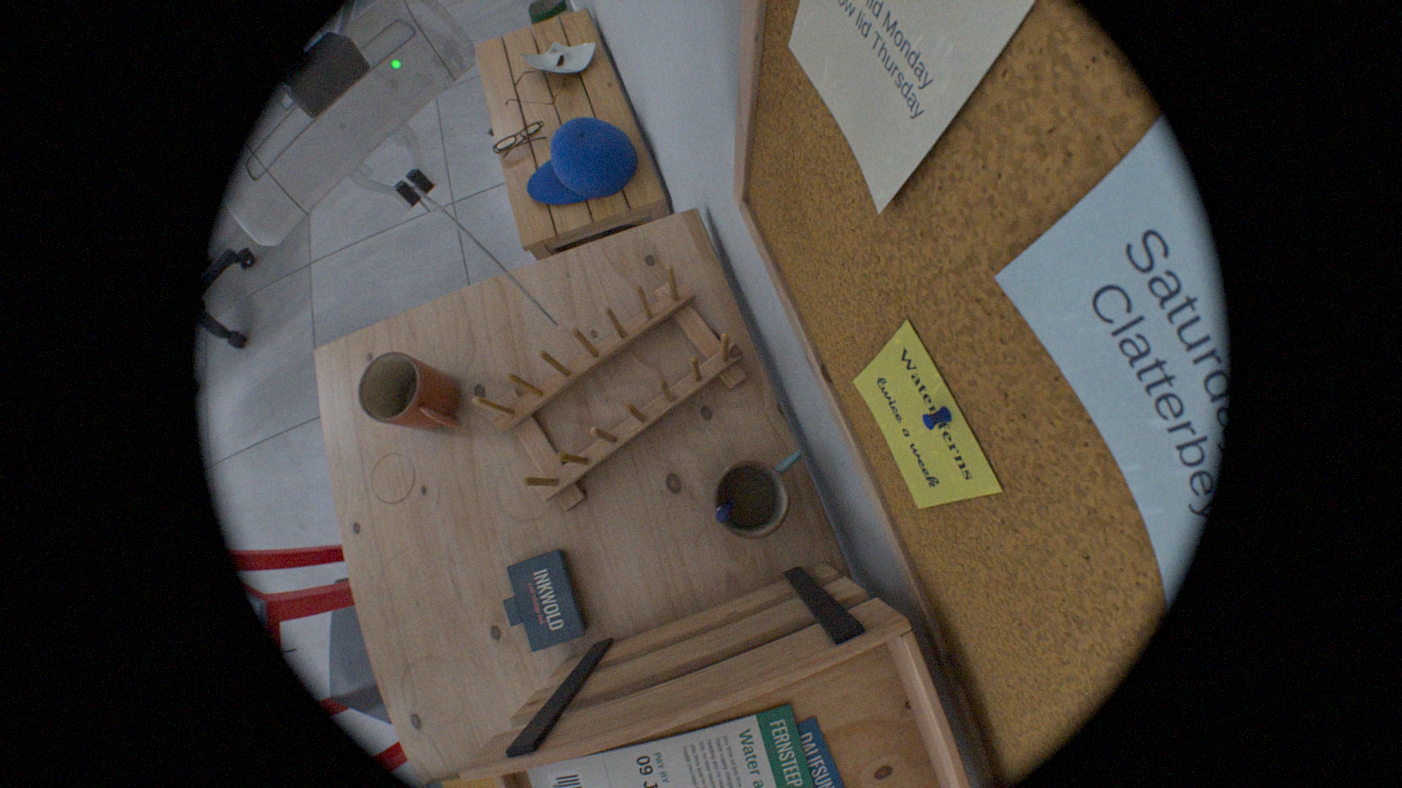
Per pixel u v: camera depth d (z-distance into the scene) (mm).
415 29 258
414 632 501
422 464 556
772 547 526
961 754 370
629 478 549
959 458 213
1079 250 109
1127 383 108
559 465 544
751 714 313
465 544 530
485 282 622
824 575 459
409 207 308
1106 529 134
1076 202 110
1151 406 103
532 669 491
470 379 585
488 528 535
